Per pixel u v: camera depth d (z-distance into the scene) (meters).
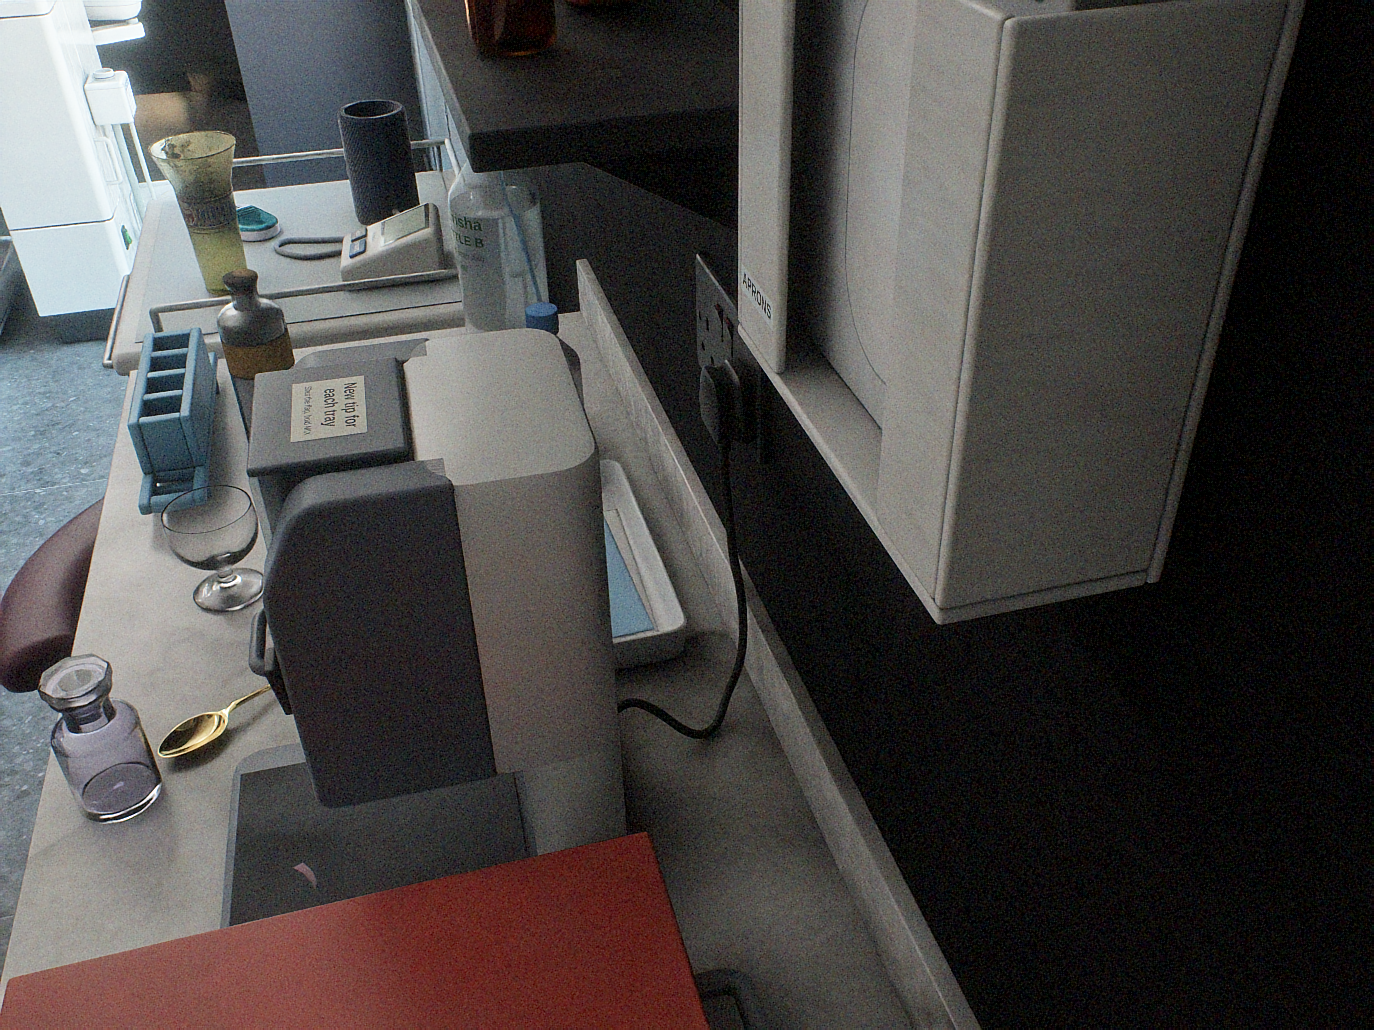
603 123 0.542
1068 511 0.353
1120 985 0.449
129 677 0.892
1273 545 0.327
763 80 0.435
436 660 0.594
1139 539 0.367
